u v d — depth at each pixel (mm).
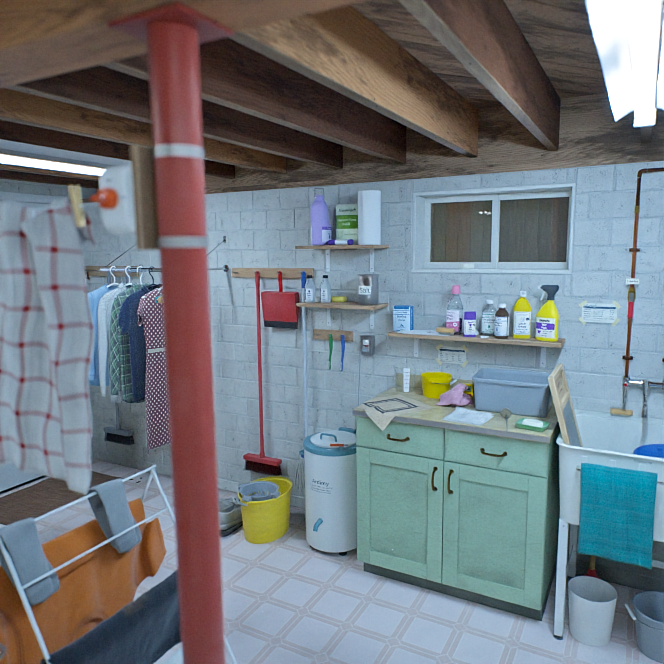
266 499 3167
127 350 3513
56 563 1671
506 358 2888
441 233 6807
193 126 861
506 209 6415
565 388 2550
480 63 1500
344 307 3061
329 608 2618
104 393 3525
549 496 2459
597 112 2739
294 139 2933
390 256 3113
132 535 1809
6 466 3930
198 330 901
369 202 2960
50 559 1654
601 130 2741
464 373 3003
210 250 3706
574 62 2256
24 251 1093
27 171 3368
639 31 1036
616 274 2600
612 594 2406
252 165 3294
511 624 2492
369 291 3031
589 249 2638
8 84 1147
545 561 2472
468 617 2543
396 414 2618
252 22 850
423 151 3168
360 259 3201
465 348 2978
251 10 807
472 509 2528
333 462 2964
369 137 2785
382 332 3197
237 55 1874
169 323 895
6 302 1105
